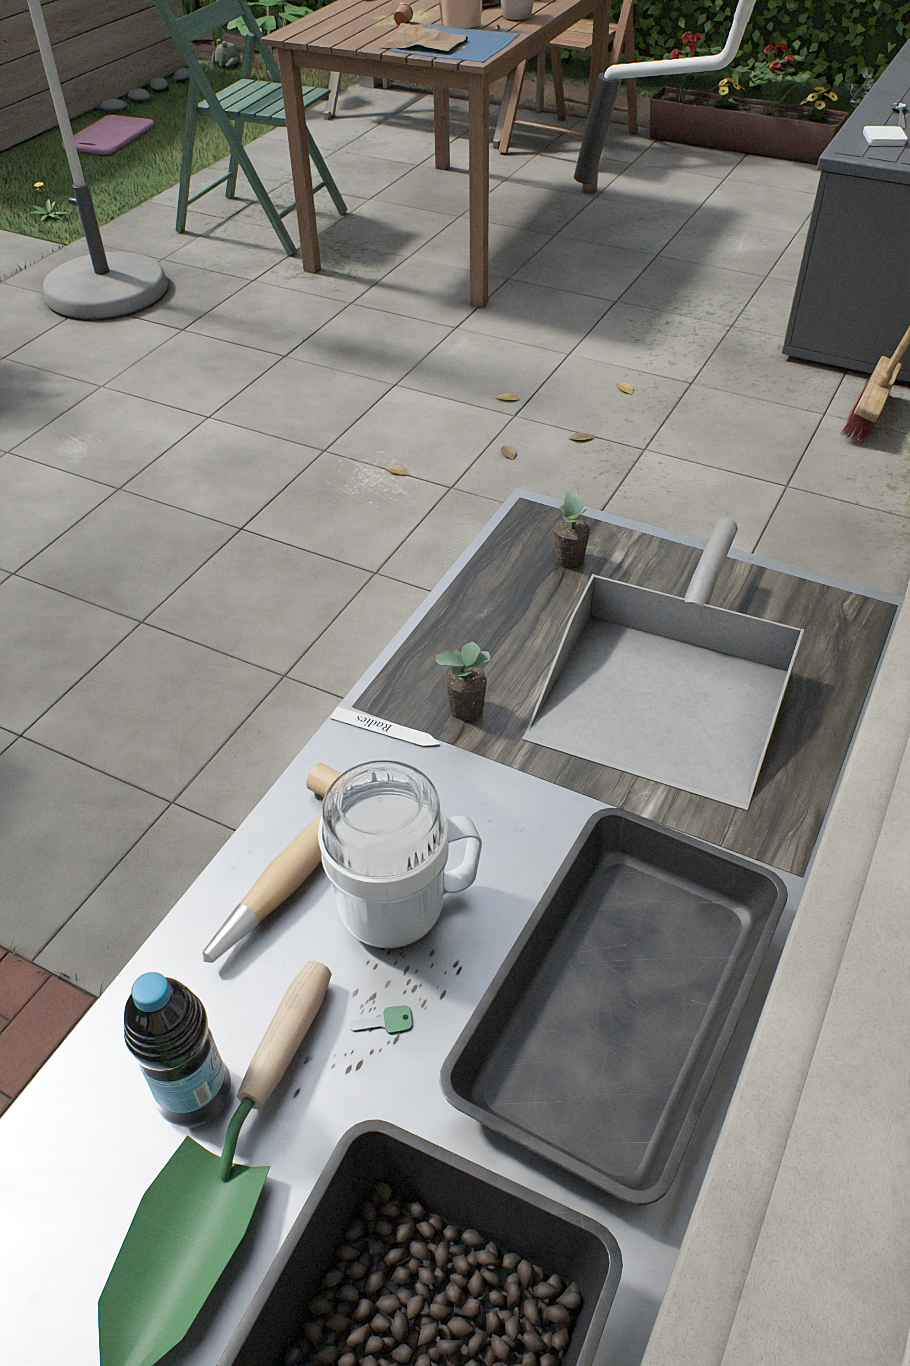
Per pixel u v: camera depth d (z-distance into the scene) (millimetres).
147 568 2665
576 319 3548
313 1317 725
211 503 2852
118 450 3036
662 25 4970
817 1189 697
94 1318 732
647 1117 819
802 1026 784
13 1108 835
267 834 1016
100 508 2843
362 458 2992
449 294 3686
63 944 1921
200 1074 775
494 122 4879
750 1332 640
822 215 3015
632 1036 865
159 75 5341
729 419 3106
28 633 2502
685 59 1149
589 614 1213
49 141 4788
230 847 1006
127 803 2145
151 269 3707
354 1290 719
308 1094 839
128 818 2118
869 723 992
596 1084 838
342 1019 883
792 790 1044
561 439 3046
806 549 2683
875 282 3064
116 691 2366
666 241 3964
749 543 2702
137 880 2015
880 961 812
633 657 1172
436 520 2787
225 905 962
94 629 2509
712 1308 656
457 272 3805
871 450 2986
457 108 5018
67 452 3032
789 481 2894
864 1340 637
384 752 1086
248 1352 658
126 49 5107
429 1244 750
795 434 3047
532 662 1174
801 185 4319
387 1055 861
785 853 992
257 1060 820
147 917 1958
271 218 3839
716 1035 831
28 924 1952
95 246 3590
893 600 1239
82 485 2918
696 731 1095
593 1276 705
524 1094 833
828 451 2985
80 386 3287
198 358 3398
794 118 4454
